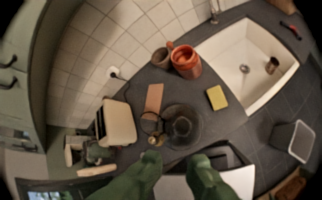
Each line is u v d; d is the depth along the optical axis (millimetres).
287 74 180
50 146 555
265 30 233
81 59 402
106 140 406
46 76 281
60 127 753
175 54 377
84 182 1346
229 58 535
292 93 473
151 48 542
